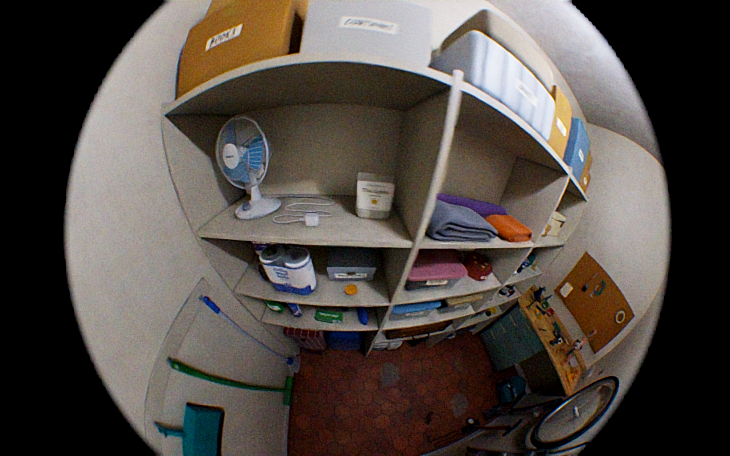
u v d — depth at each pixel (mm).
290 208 516
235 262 544
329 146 549
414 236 409
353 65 179
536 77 136
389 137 546
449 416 728
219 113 304
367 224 470
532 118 210
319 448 469
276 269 478
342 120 494
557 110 178
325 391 975
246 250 635
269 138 491
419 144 369
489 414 592
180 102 110
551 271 917
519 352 820
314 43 152
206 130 283
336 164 596
